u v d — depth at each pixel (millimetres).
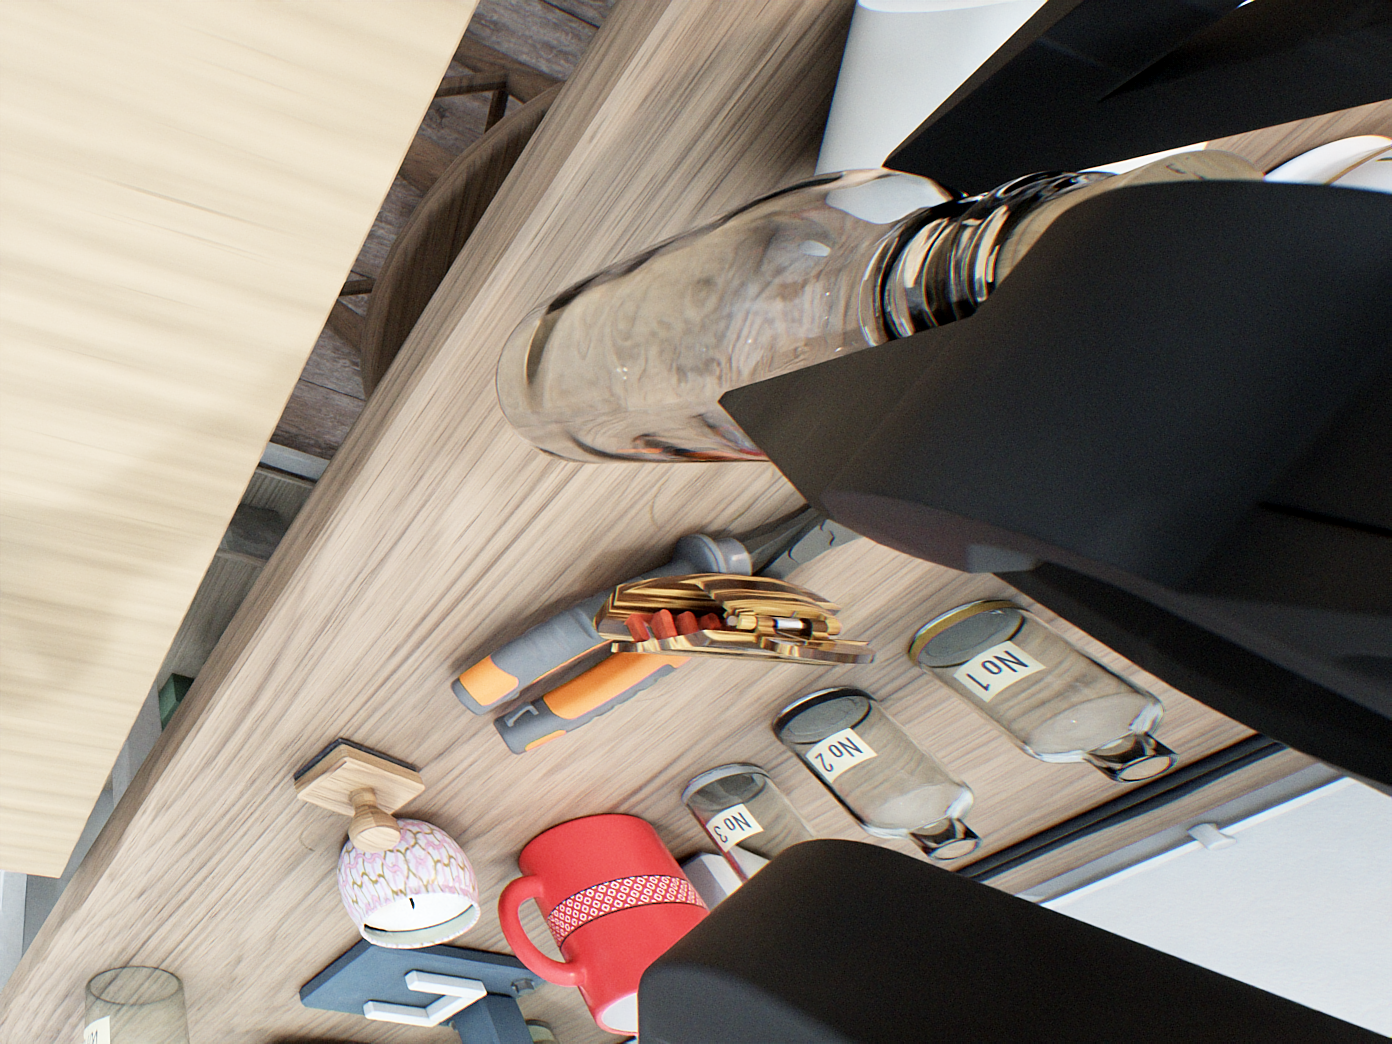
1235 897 437
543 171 230
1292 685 53
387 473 288
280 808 436
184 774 414
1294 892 419
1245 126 73
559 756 405
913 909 65
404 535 308
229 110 228
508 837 457
